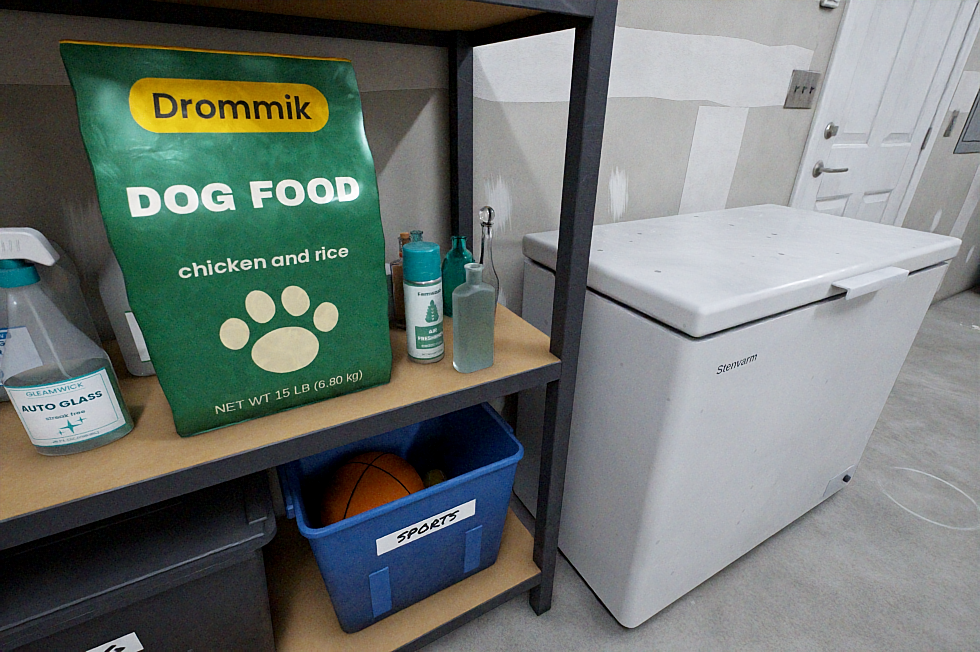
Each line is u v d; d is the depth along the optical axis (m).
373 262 0.657
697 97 1.376
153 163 0.508
